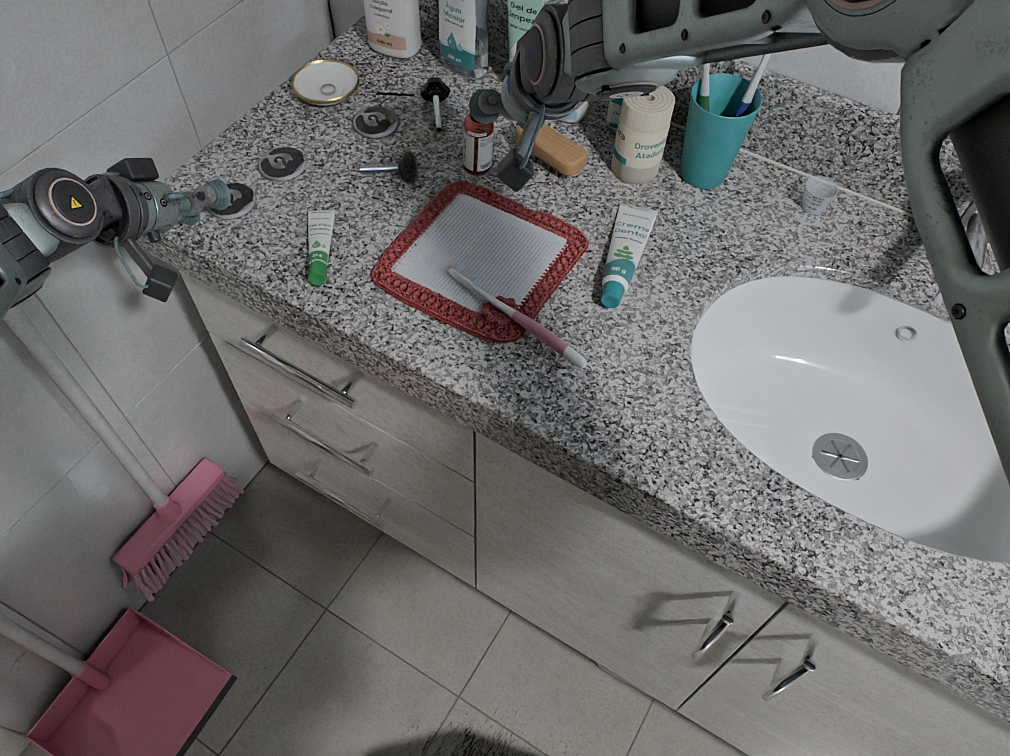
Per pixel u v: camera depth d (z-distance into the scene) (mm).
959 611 660
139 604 1498
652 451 740
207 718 1402
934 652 650
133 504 1340
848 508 877
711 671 1009
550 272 854
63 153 919
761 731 1070
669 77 529
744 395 950
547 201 919
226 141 971
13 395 1015
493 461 901
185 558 1433
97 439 1189
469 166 928
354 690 1431
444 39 1013
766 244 885
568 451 741
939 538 852
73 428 1135
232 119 1131
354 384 912
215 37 1036
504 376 785
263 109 1005
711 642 828
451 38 1003
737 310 920
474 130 922
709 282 854
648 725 1402
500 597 1270
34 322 991
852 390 953
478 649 1472
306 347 954
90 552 1298
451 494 1051
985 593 668
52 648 1246
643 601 962
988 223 289
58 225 674
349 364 922
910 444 919
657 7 459
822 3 320
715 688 1046
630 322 823
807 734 989
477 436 876
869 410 942
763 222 903
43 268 650
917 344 899
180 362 1277
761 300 917
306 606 1514
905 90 297
